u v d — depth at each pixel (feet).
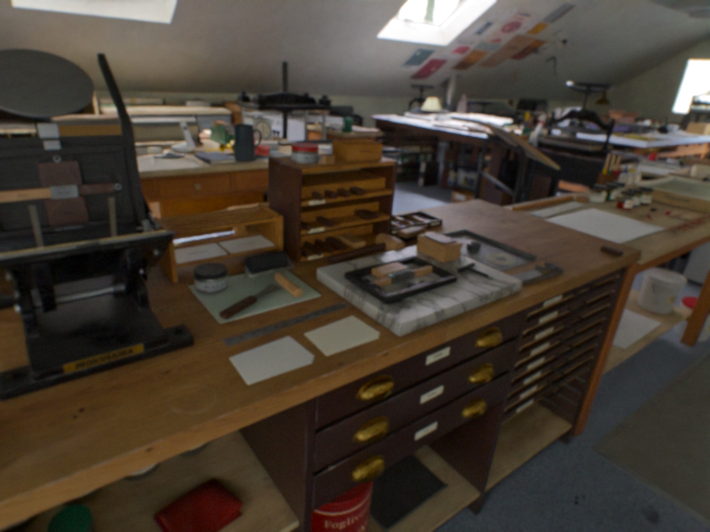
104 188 2.890
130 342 2.599
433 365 3.474
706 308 8.401
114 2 13.167
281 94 11.993
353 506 3.782
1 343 2.736
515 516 5.122
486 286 3.660
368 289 3.406
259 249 3.978
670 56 30.787
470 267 3.923
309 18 15.699
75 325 2.727
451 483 5.056
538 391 5.039
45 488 1.865
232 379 2.554
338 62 19.121
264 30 15.636
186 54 15.697
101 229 2.834
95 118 8.382
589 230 5.727
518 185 10.455
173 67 16.205
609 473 5.770
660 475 5.789
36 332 2.590
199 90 18.162
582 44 24.579
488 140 12.456
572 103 34.603
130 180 2.979
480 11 18.572
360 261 3.982
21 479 1.882
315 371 2.666
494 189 15.612
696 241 6.484
